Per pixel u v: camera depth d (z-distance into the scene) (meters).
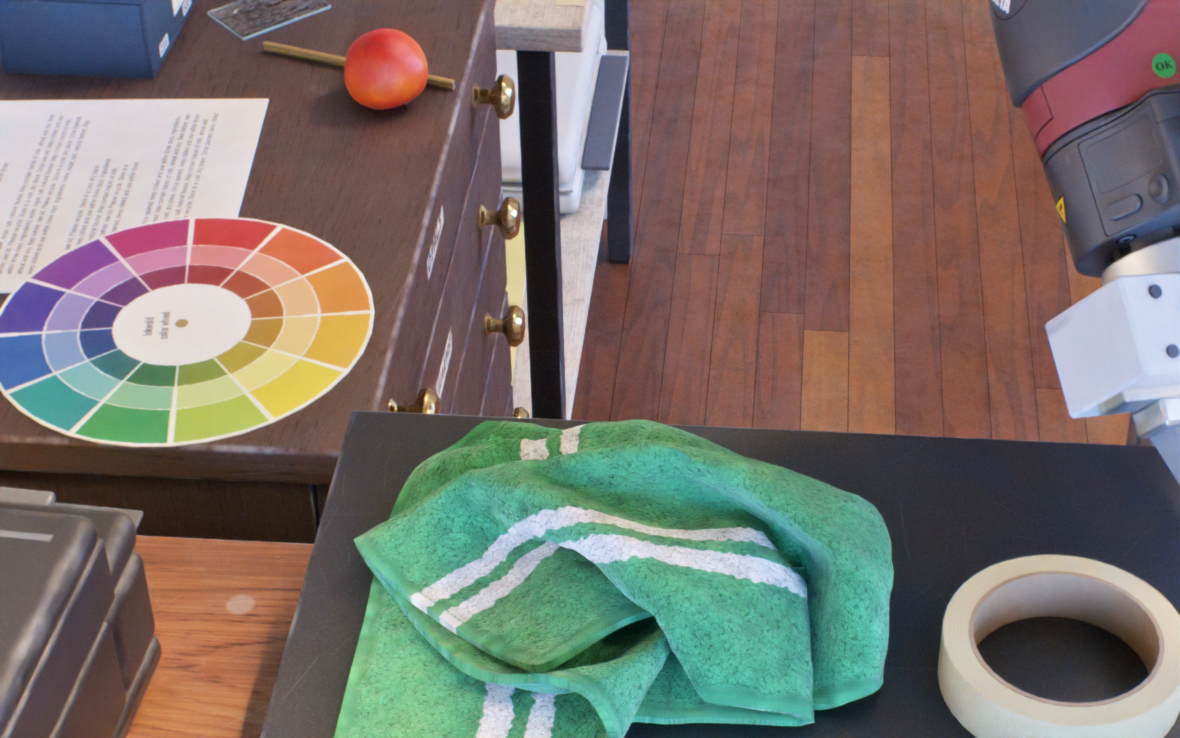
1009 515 1.025
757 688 0.914
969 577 0.993
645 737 0.920
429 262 1.564
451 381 1.696
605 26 2.773
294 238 1.427
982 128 3.261
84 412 1.293
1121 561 1.001
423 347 1.559
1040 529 1.018
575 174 2.500
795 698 0.916
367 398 1.304
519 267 2.427
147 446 1.270
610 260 2.993
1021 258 3.007
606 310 2.916
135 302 1.375
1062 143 0.982
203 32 1.638
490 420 1.079
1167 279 0.949
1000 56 1.015
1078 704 0.899
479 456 1.018
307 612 0.976
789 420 2.741
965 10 3.535
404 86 1.528
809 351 2.848
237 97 1.566
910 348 2.853
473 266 1.785
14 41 1.579
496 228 1.912
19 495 1.061
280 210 1.456
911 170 3.174
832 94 3.335
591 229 2.487
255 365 1.326
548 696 0.932
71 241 1.428
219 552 1.172
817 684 0.933
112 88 1.577
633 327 2.887
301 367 1.325
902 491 1.038
